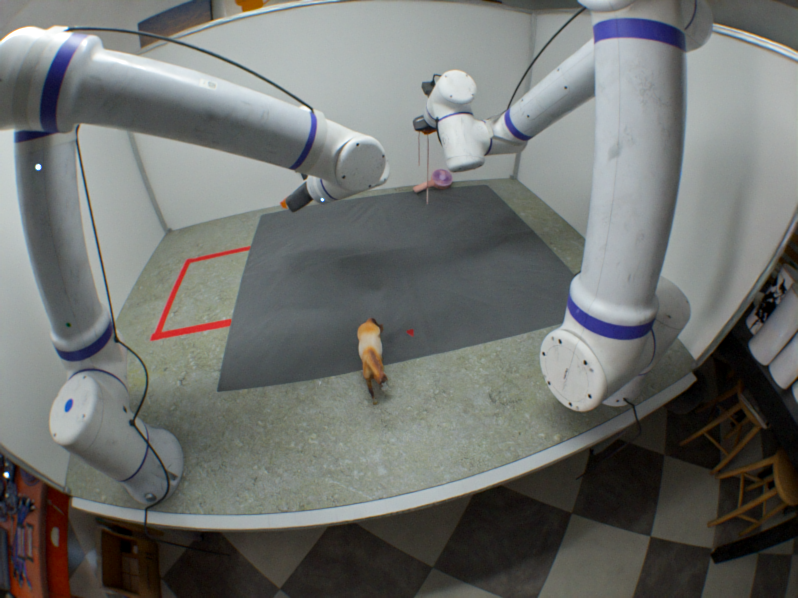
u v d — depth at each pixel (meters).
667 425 1.243
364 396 0.678
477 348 0.782
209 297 0.907
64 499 0.371
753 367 0.658
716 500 0.870
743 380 0.720
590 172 1.060
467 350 0.778
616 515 0.961
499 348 0.781
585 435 0.596
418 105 1.245
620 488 1.051
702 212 0.633
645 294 0.382
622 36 0.237
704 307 0.674
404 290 0.939
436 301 0.906
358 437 0.605
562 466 1.169
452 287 0.951
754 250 0.488
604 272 0.398
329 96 1.119
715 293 0.631
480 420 0.636
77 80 0.142
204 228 1.250
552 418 0.631
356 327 0.830
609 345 0.422
